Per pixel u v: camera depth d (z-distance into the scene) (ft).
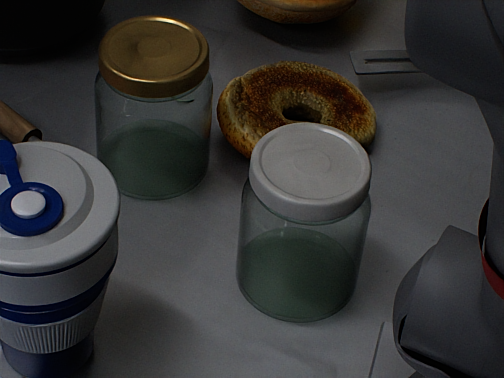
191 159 2.659
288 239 2.518
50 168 2.034
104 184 2.037
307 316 2.388
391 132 2.747
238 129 2.595
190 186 2.605
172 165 2.644
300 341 2.348
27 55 2.863
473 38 0.777
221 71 2.858
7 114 2.638
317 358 2.323
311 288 2.435
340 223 2.554
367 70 2.784
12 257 1.923
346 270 2.470
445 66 0.818
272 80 2.692
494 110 0.956
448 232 1.896
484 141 2.744
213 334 2.350
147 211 2.552
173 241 2.501
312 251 2.500
